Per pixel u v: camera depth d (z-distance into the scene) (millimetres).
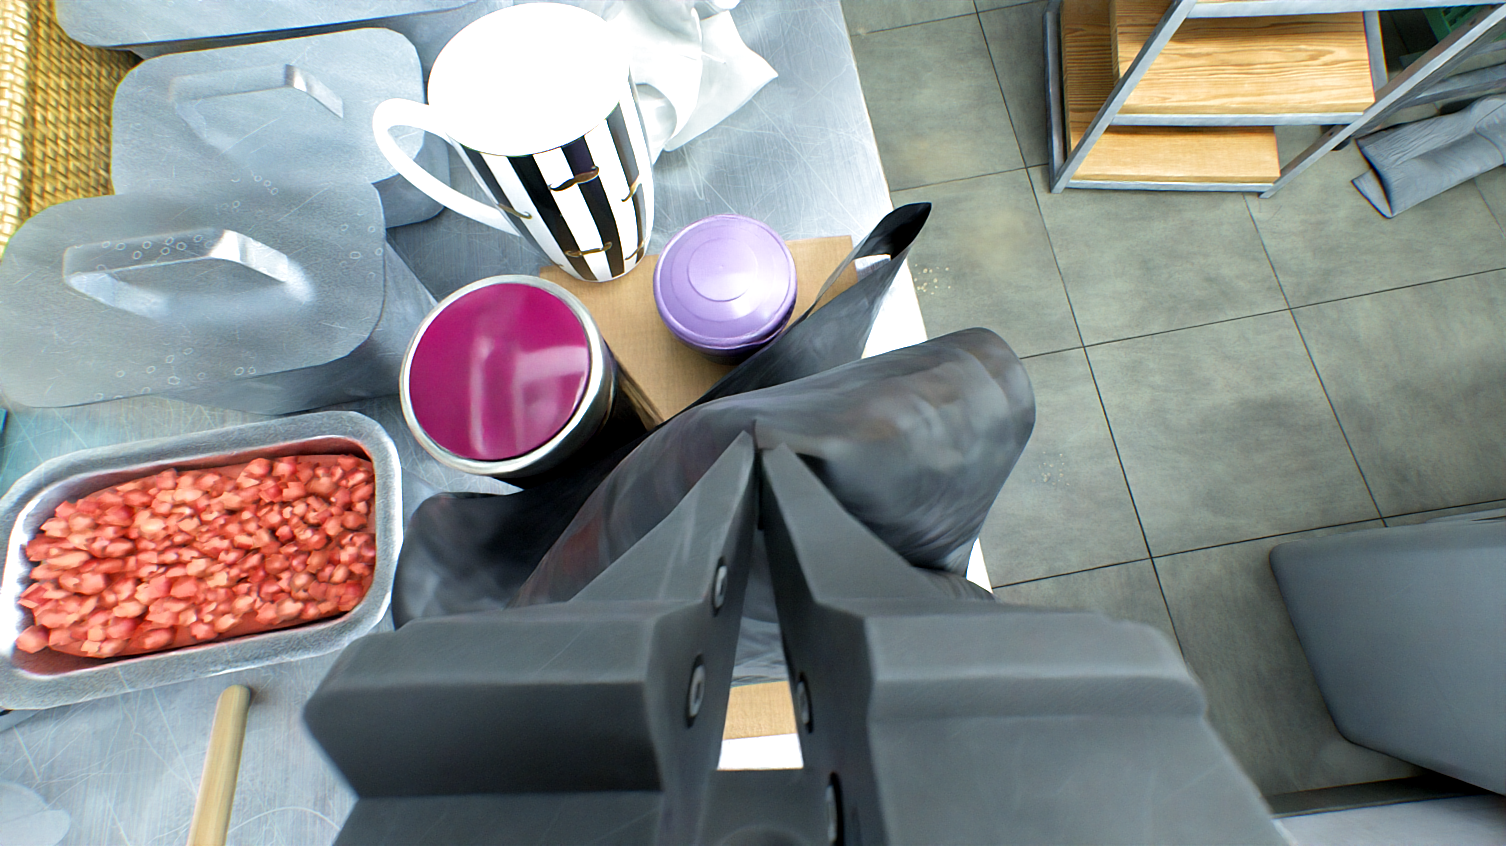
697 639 71
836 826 67
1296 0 931
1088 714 51
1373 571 976
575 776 55
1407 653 952
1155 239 1344
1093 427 1250
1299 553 1108
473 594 260
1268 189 1330
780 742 332
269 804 333
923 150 1416
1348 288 1302
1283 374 1263
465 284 403
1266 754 1102
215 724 323
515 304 231
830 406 144
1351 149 1378
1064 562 1190
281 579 269
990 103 1440
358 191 304
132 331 290
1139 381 1270
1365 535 1004
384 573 261
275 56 368
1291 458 1223
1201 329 1292
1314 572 1080
